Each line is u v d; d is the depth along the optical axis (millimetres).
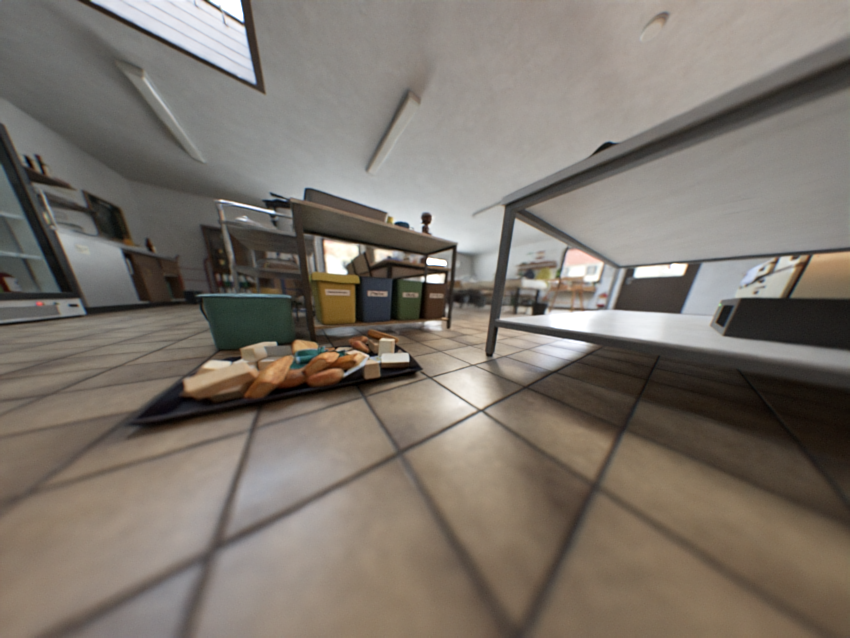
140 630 137
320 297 924
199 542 185
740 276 3060
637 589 163
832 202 582
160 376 529
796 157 412
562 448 316
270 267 1261
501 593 159
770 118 328
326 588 159
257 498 226
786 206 613
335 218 910
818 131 349
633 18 1117
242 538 190
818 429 387
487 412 409
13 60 1424
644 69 1360
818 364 282
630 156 412
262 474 255
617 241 1020
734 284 3110
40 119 1927
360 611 148
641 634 141
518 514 217
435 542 190
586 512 223
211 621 141
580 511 224
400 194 3147
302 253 819
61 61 1421
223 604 149
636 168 460
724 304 631
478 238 5355
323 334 1128
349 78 1474
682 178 492
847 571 179
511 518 213
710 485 259
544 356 826
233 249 3587
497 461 287
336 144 2132
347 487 242
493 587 162
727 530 208
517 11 1104
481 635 139
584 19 1127
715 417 417
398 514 214
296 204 769
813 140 369
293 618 143
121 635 134
